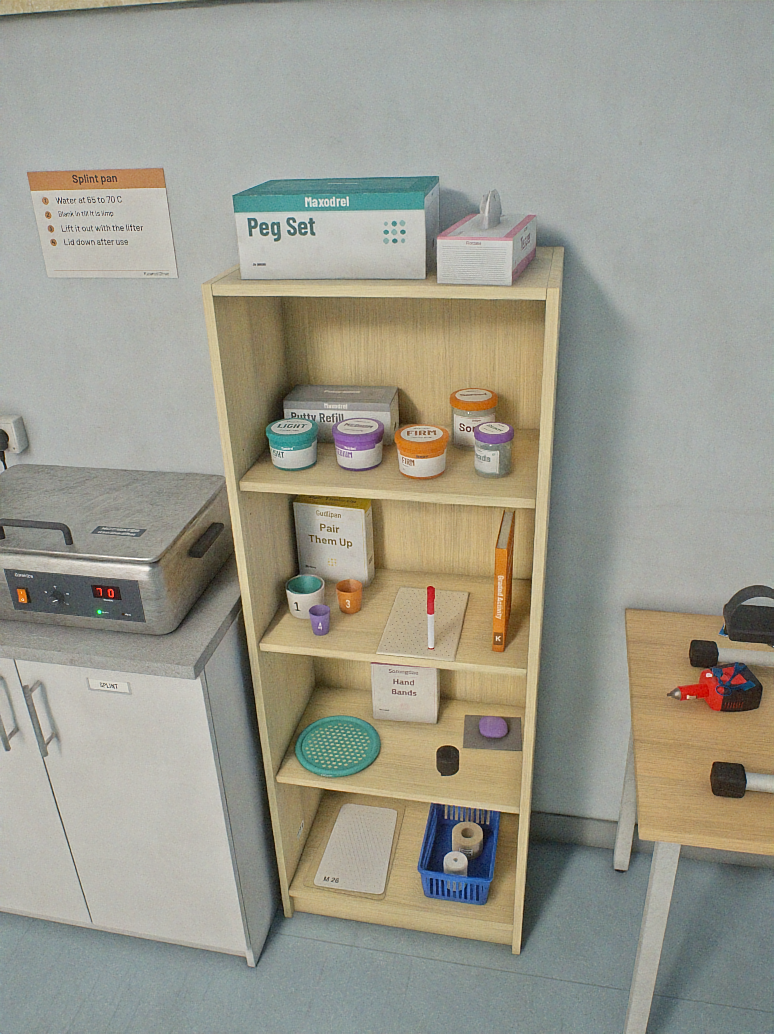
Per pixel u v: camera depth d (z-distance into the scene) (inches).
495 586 61.39
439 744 74.96
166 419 74.17
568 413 66.48
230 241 65.79
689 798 53.33
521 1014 70.70
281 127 61.18
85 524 63.21
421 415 68.00
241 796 69.24
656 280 60.66
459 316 63.76
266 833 76.24
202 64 60.30
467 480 58.51
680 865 83.52
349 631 66.92
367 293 51.25
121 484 69.37
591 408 65.92
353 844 82.29
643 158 57.27
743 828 51.02
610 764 81.35
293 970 75.03
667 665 65.37
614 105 56.18
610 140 57.19
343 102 59.56
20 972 75.51
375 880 78.46
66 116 63.96
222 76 60.40
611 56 54.92
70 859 72.47
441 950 76.31
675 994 71.67
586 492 69.18
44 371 74.51
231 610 64.58
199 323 69.44
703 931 76.91
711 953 74.92
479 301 62.94
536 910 79.65
